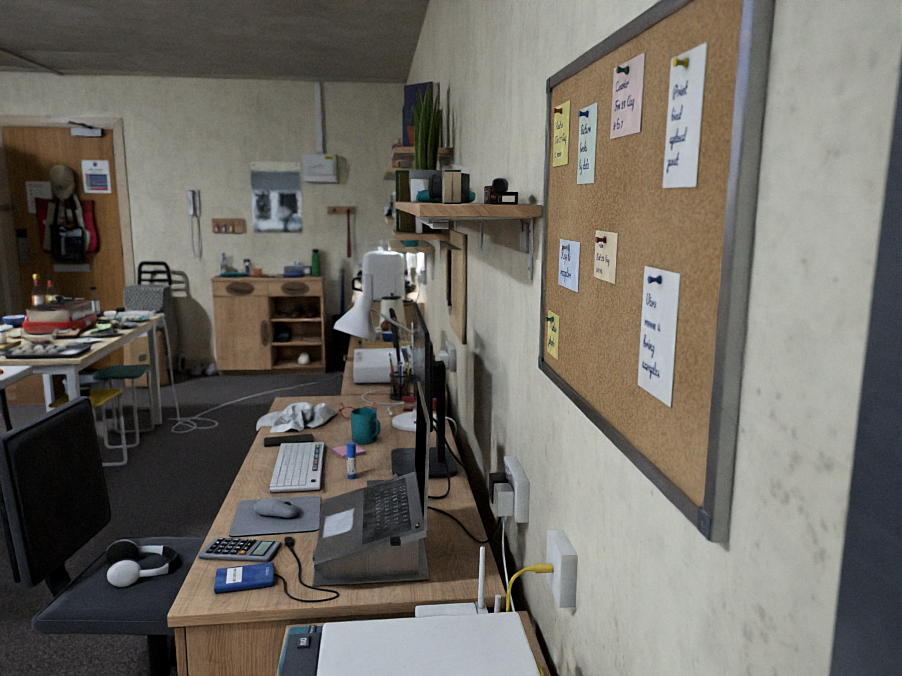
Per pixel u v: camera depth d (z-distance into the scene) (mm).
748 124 556
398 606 1378
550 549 1155
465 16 2292
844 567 447
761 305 564
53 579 2025
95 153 6055
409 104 2871
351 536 1454
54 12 3992
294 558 1540
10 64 5578
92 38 4624
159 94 6021
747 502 591
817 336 494
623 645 898
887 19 425
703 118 632
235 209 6262
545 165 1189
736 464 608
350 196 6348
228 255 6329
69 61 5403
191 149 6130
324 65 5452
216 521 1715
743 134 558
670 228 704
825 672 493
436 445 2092
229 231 6263
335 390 5759
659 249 732
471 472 2325
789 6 523
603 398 920
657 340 738
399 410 2623
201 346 6453
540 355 1246
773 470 551
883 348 409
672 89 693
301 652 1007
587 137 968
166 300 6030
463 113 2381
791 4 520
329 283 6472
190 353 6455
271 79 6080
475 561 1531
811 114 498
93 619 1827
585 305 992
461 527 1689
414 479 1647
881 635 416
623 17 863
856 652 438
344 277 6477
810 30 498
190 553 2117
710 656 663
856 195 453
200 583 1440
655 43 736
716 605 649
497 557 1841
